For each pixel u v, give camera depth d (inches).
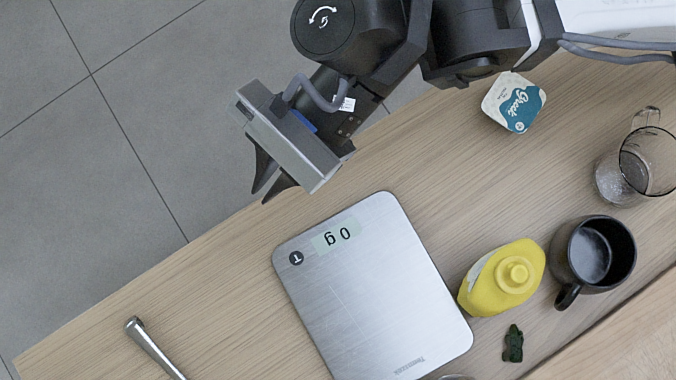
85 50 75.71
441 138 35.78
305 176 20.58
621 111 35.53
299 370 34.37
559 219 34.86
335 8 19.64
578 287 31.42
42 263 72.30
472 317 34.35
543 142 35.49
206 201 72.43
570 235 31.39
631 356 32.80
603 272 34.15
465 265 34.76
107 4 76.42
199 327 34.93
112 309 35.27
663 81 35.67
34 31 76.44
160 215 72.45
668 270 33.49
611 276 33.82
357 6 19.33
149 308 35.19
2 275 72.32
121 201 72.88
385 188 35.53
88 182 73.38
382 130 35.99
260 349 34.62
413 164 35.65
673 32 22.04
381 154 35.81
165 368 34.11
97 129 74.23
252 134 20.92
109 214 72.74
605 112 35.57
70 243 72.48
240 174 72.68
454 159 35.58
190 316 35.03
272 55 74.47
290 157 20.52
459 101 36.03
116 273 71.75
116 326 35.13
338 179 35.72
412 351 33.56
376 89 22.44
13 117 74.98
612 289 31.39
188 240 71.91
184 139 73.55
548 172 35.25
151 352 34.04
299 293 34.24
